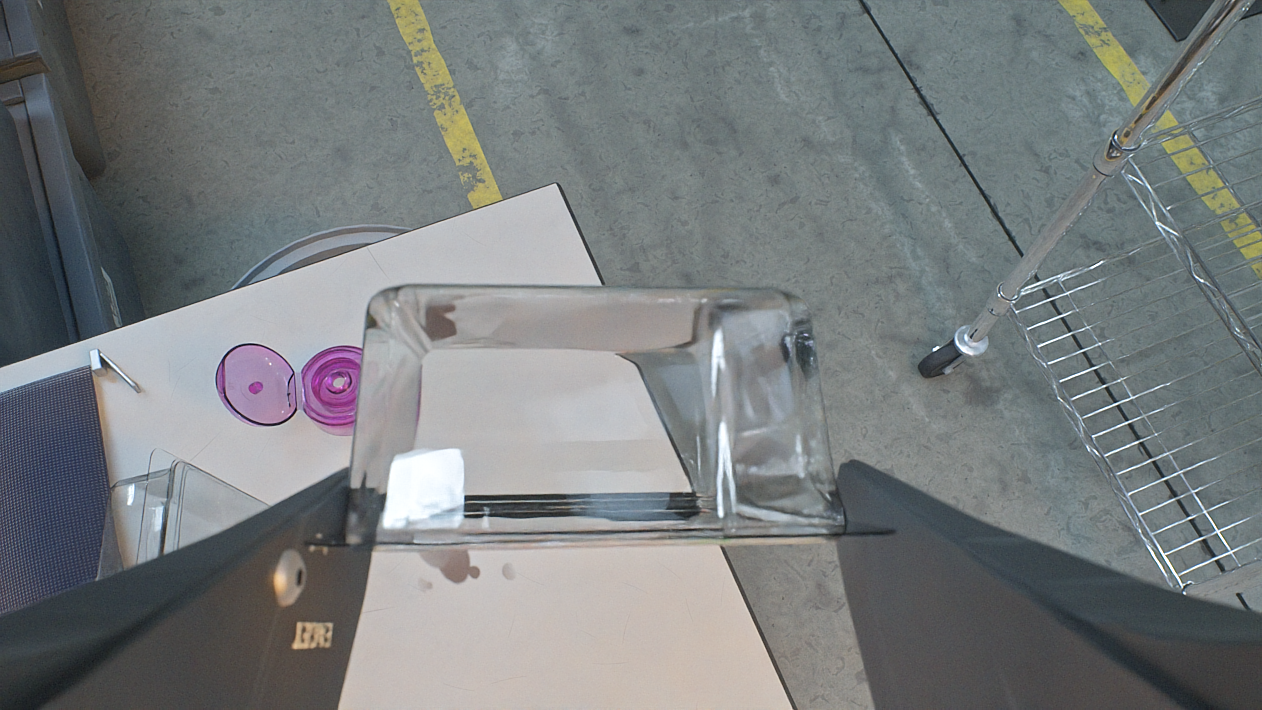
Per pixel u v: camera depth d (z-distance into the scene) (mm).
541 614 475
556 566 484
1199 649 65
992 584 93
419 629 471
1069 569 92
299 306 534
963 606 101
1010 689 91
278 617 108
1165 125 1711
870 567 131
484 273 544
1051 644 82
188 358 521
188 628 87
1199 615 77
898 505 119
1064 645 80
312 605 119
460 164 1645
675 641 472
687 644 471
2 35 1339
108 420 507
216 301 533
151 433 504
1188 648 66
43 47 1359
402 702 458
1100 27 1789
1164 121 1714
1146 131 981
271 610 106
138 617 81
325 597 124
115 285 1380
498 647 469
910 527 115
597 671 466
